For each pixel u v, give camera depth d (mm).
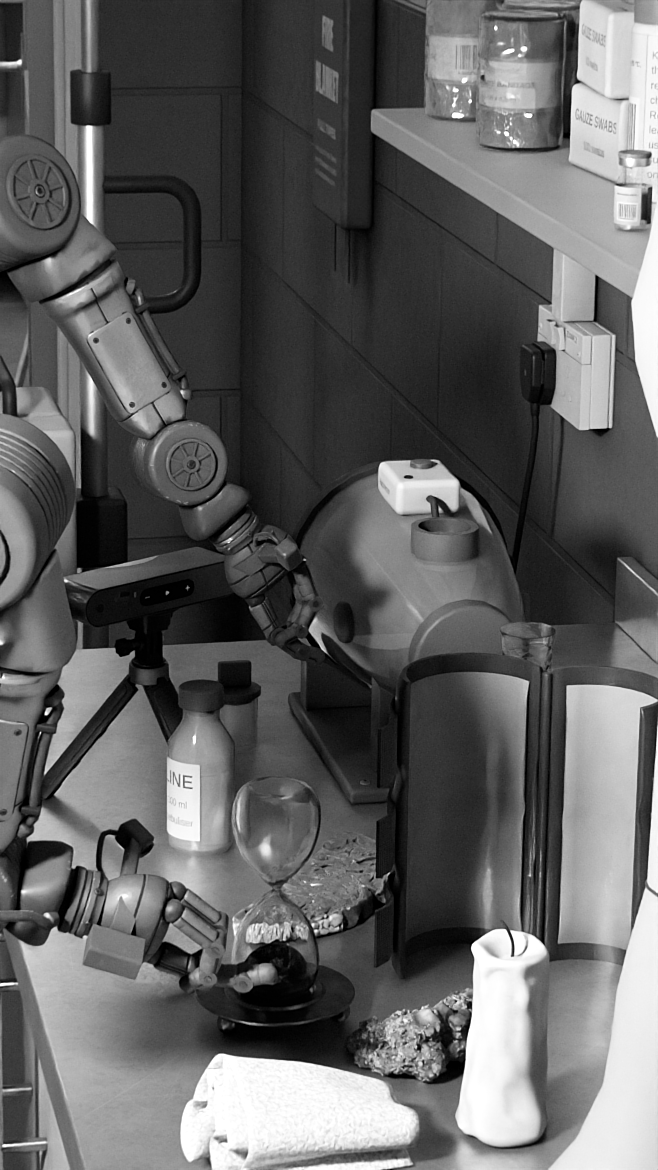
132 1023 1917
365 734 2414
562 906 2007
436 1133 1777
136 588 2244
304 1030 1911
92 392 3068
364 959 2018
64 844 1724
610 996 1967
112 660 2627
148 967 1999
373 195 3704
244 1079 1729
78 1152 1753
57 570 1617
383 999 1957
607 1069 1518
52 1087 1873
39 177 2109
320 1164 1728
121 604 2238
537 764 1985
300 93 4105
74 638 1640
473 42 2471
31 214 2098
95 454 3085
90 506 3082
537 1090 1765
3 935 2330
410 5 3476
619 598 2736
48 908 1697
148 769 2365
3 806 1668
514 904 2019
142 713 2493
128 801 2297
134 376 2173
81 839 2220
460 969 2005
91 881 1714
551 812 1989
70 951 2024
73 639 1638
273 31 4269
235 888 2134
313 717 2452
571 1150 1530
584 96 2237
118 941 1700
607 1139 1505
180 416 2187
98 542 3093
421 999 1958
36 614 1603
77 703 2515
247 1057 1872
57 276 2132
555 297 2824
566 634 2718
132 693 2288
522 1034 1746
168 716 2279
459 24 2468
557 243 2035
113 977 1985
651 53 2083
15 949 2061
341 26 3645
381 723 2317
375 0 3635
